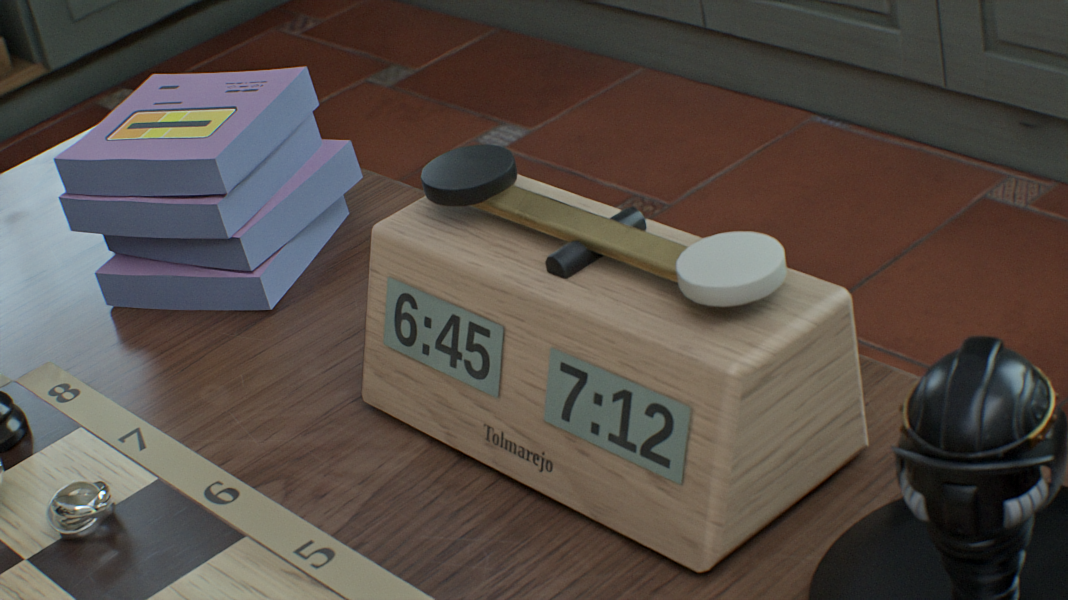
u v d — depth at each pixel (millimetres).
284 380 702
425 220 653
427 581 585
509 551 591
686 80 2635
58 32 2861
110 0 2900
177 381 716
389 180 828
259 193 749
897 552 539
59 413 712
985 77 2203
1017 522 478
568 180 2442
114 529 639
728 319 563
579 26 2762
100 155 742
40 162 919
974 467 470
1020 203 2184
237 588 599
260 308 749
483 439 627
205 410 695
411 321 647
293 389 696
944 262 2106
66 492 649
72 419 707
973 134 2276
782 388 556
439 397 642
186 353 733
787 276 578
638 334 567
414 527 610
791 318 557
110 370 733
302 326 734
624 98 2621
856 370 578
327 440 663
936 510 484
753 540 573
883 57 2313
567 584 572
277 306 751
